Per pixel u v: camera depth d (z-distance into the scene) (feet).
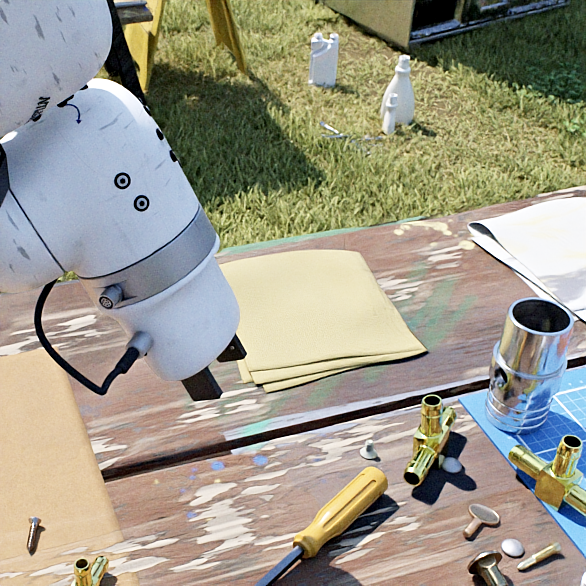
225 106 9.461
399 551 2.069
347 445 2.318
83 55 1.394
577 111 9.198
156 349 1.718
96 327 2.673
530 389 2.231
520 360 2.210
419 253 2.970
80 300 2.771
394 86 8.997
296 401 2.440
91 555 2.056
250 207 7.833
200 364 1.746
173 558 2.051
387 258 2.948
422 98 9.673
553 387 2.241
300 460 2.279
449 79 9.940
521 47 10.400
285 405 2.428
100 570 1.973
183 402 2.435
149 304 1.661
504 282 2.852
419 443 2.224
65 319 2.700
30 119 1.452
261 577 2.014
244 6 11.337
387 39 10.775
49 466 2.258
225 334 1.770
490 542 2.090
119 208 1.582
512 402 2.283
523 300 2.248
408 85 8.954
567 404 2.423
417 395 2.467
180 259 1.645
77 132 1.538
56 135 1.542
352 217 7.678
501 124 9.229
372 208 7.717
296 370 2.518
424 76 10.092
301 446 2.315
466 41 10.431
